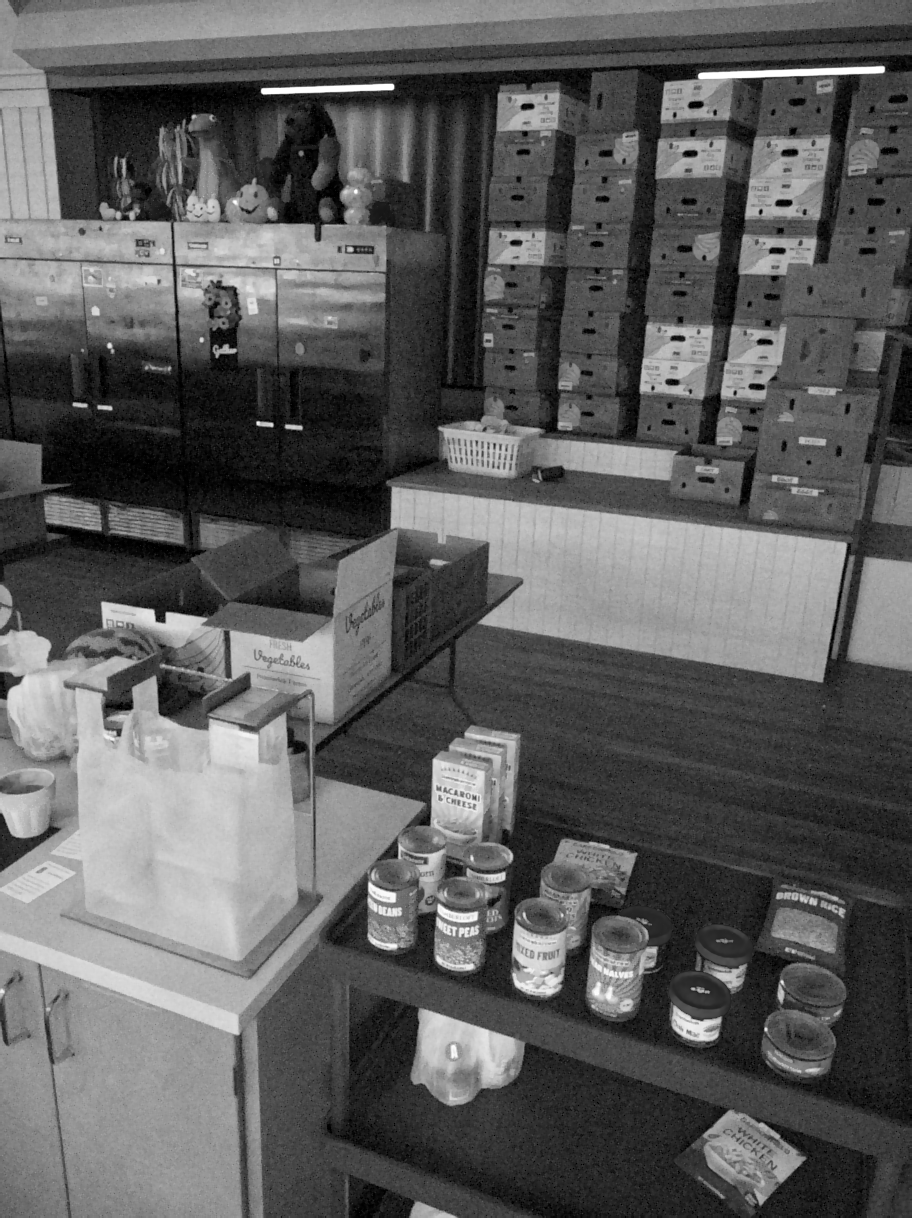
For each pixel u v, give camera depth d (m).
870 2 4.502
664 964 1.384
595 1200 1.415
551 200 5.679
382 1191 2.045
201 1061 1.448
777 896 1.504
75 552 6.592
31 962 1.535
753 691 4.748
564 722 4.327
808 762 4.049
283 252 5.418
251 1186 1.518
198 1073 1.458
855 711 4.566
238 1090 1.436
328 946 1.359
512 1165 1.466
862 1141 1.126
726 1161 1.469
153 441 6.127
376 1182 1.460
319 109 5.197
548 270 5.865
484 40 5.303
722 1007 1.213
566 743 4.129
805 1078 1.183
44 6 6.270
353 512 5.726
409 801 1.926
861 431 4.557
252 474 5.918
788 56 5.162
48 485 3.862
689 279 5.487
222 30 5.720
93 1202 1.663
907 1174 1.677
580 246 5.685
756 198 5.270
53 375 6.278
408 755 3.969
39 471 3.910
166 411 6.024
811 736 4.289
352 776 3.784
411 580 2.995
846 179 5.096
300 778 1.889
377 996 1.839
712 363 5.653
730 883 1.579
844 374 4.508
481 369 8.181
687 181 5.353
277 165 5.293
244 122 8.387
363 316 5.346
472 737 1.649
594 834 1.703
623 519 5.043
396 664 2.848
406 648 3.024
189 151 8.605
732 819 3.587
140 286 5.835
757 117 5.523
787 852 3.389
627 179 5.485
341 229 5.250
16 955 1.545
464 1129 1.525
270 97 8.216
